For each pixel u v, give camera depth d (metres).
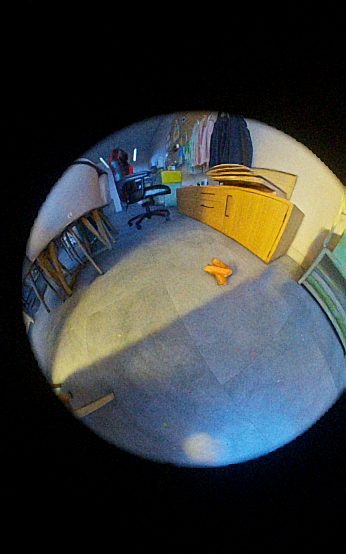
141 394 0.175
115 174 0.358
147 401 0.164
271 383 0.192
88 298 0.368
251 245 0.599
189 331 0.319
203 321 0.341
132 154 1.440
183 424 0.124
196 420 0.137
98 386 0.143
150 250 0.612
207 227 0.871
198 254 0.576
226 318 0.348
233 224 0.642
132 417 0.108
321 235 0.327
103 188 0.322
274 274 0.501
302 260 0.564
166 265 0.514
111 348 0.251
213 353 0.276
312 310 0.347
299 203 0.356
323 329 0.267
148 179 0.759
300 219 0.379
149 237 0.747
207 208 0.779
